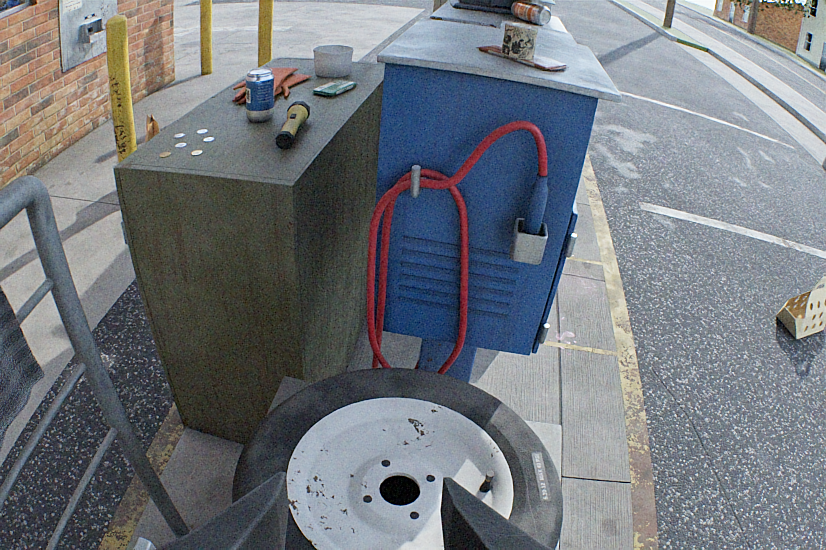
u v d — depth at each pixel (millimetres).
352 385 865
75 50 2778
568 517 1354
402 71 712
